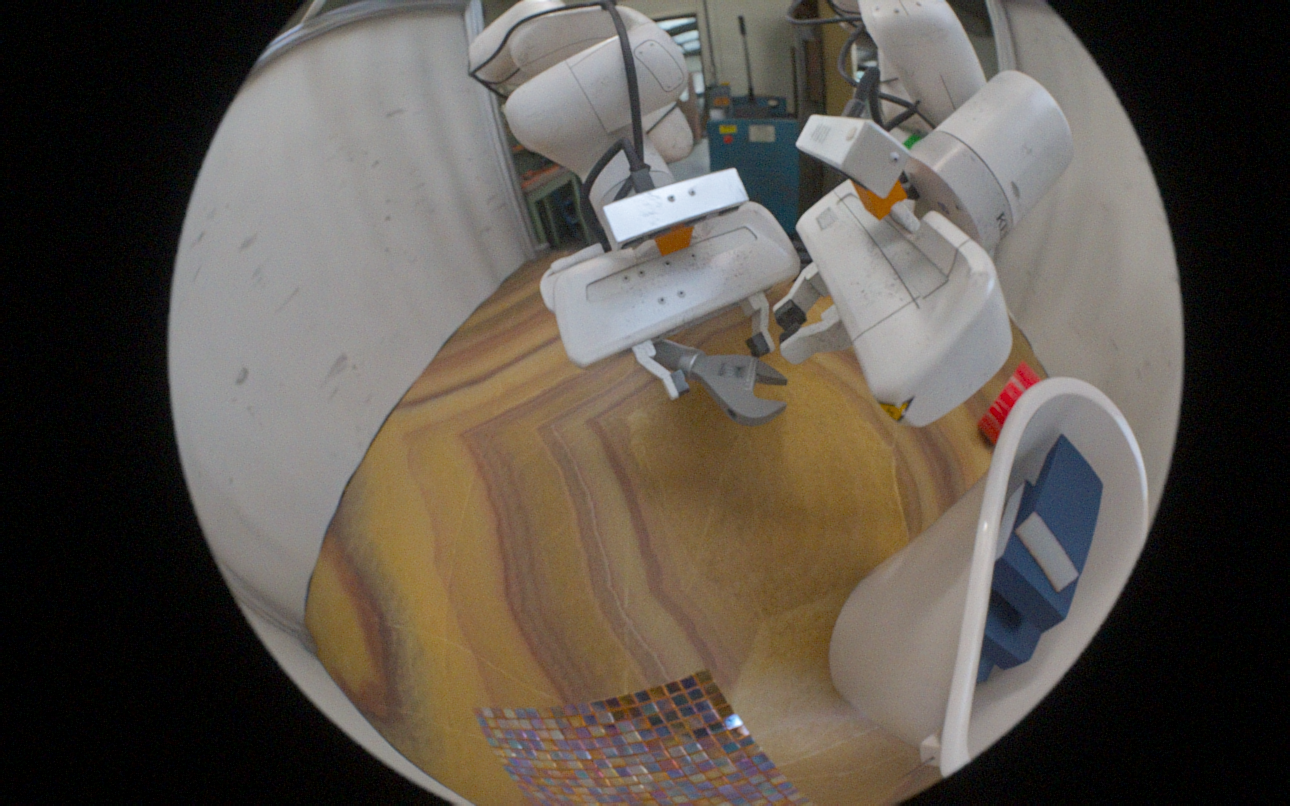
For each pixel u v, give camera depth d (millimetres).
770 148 1458
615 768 102
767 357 512
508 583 281
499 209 785
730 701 174
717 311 266
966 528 96
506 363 576
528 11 186
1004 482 78
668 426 438
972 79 87
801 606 243
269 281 201
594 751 120
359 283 411
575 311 222
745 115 1393
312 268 297
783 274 247
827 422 407
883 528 285
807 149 145
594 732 143
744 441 406
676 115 487
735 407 211
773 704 163
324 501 296
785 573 274
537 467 405
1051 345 346
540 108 168
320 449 318
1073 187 193
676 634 239
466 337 664
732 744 128
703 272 239
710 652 220
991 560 58
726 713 161
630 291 230
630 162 178
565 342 218
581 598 272
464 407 500
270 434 200
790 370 485
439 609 238
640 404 472
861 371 463
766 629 231
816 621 226
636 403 474
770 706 161
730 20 1638
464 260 697
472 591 267
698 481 372
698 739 138
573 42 210
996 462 85
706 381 233
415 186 502
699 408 454
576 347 218
